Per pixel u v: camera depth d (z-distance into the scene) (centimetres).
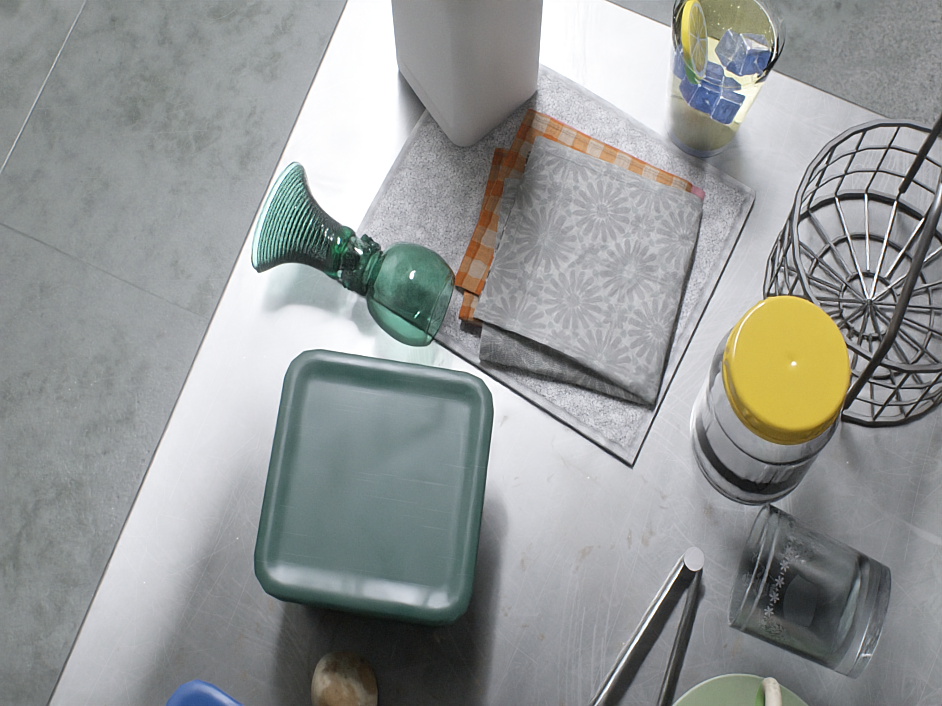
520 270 107.6
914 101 201.7
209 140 197.6
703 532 103.3
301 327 107.8
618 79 115.1
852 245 110.2
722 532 103.3
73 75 200.4
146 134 197.7
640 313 106.1
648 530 103.3
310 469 94.0
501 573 102.1
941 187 91.0
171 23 203.4
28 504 180.7
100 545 179.2
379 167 112.2
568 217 109.1
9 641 175.2
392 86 114.5
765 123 114.1
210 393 106.0
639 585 102.0
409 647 100.3
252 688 99.2
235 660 99.7
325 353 96.4
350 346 107.4
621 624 101.1
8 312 188.9
